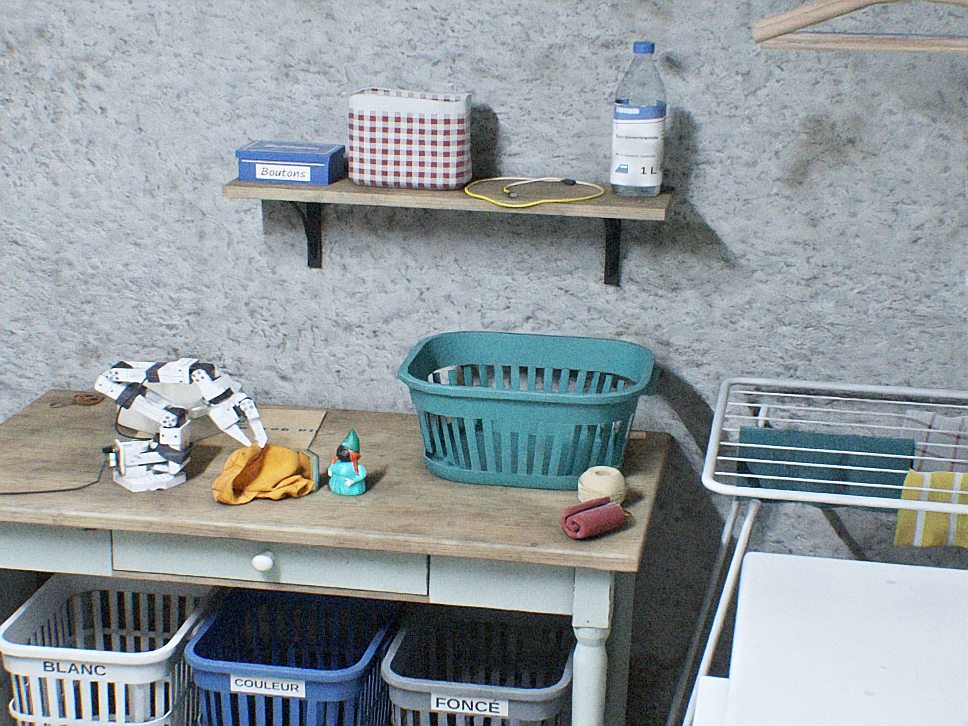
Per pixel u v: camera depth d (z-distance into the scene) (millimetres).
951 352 3061
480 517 2772
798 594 2361
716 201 3039
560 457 3035
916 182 2974
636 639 3356
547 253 3119
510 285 3151
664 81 2984
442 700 2840
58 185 3229
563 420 2823
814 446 2806
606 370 3103
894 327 3060
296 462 2881
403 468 2978
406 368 2910
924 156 2956
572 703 2811
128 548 2839
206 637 2997
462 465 2907
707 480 2591
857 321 3067
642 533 2723
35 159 3219
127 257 3259
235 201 3185
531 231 3111
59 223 3256
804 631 2252
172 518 2747
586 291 3131
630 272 3106
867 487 2811
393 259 3170
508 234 3118
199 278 3248
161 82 3131
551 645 3391
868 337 3075
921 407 3103
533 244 3119
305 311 3234
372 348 3238
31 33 3142
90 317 3311
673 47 2962
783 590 2372
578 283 3129
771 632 2247
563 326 3163
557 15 2974
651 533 3274
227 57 3095
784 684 2111
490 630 3397
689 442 3196
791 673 2139
